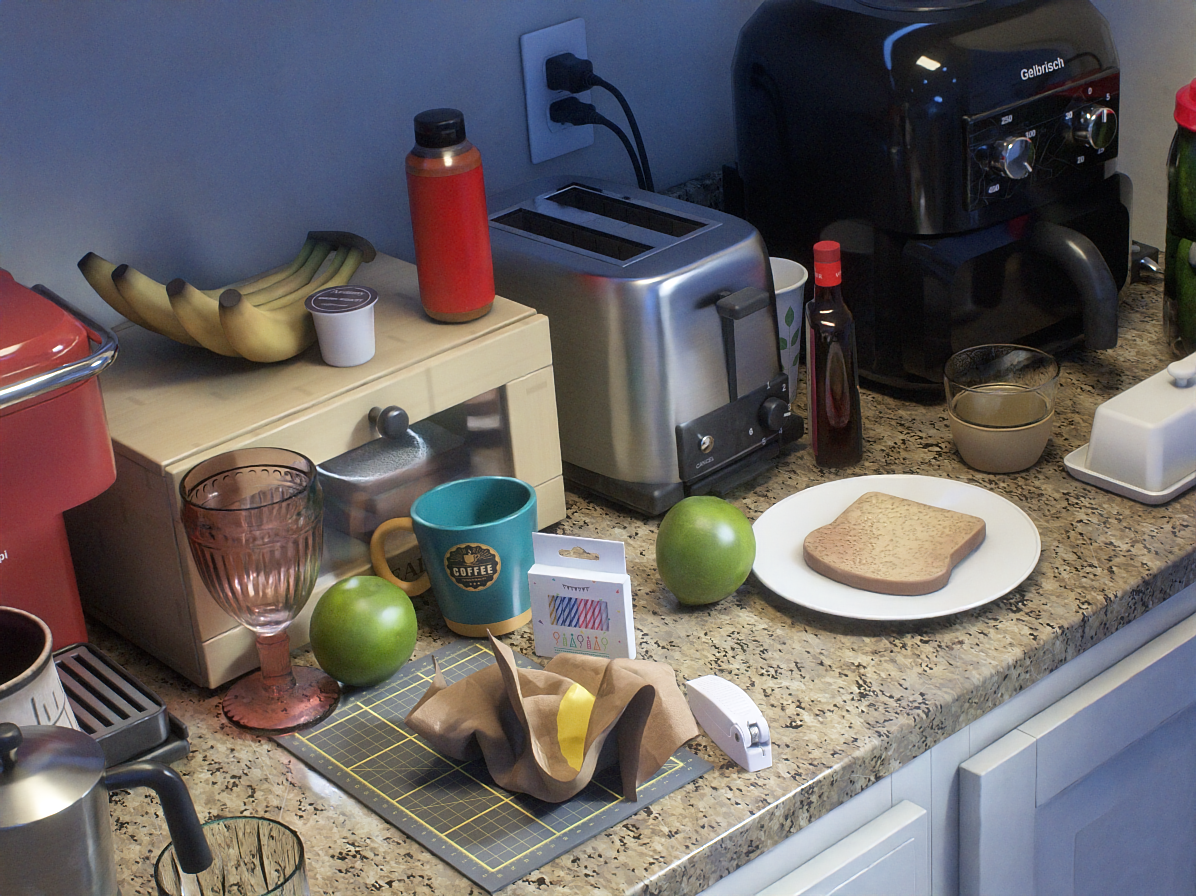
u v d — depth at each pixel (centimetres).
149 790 140.5
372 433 152.3
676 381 163.5
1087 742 153.1
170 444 145.2
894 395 184.5
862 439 172.7
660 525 155.8
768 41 181.9
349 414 150.5
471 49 184.3
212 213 172.2
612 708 133.2
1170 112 210.9
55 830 109.4
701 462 166.9
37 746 113.1
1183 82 208.5
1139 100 213.2
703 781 137.0
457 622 153.4
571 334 165.6
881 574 154.1
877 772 140.4
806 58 178.2
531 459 163.3
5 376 126.0
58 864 110.4
